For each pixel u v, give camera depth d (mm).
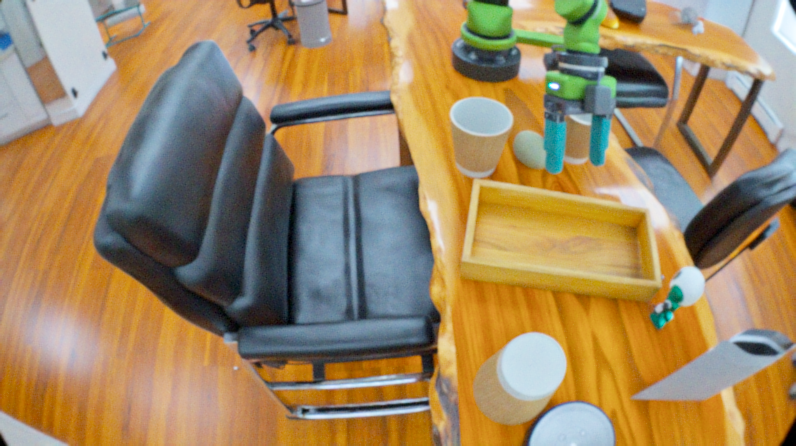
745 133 1925
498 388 397
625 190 665
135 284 1461
